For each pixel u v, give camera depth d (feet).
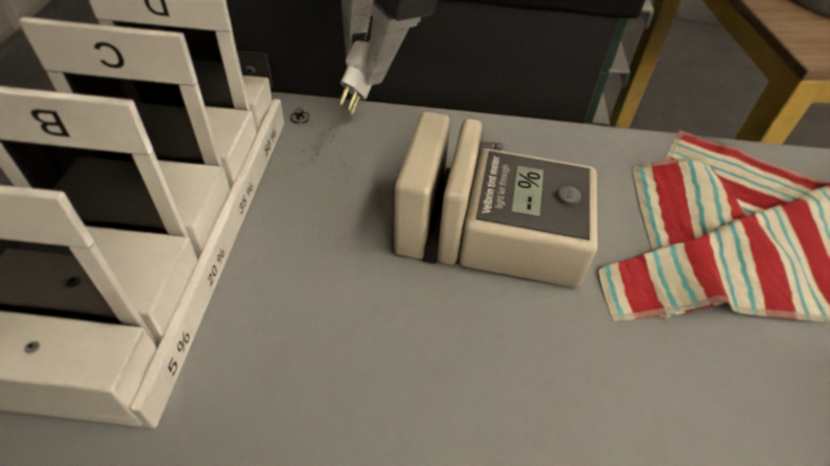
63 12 1.435
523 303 1.315
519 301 1.318
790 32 2.550
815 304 1.346
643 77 3.918
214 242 1.269
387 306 1.288
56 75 1.180
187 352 1.174
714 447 1.107
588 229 1.255
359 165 1.602
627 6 1.966
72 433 1.056
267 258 1.361
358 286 1.321
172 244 1.166
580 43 2.108
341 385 1.153
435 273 1.359
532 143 1.712
